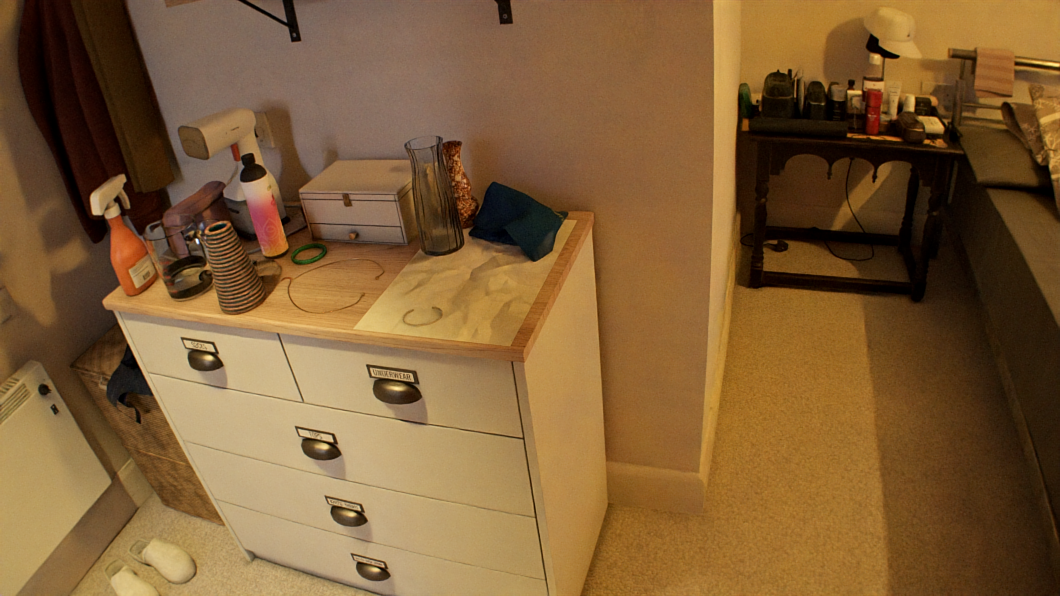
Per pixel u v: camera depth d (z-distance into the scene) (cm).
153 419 160.6
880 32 214.7
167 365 132.3
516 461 114.6
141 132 149.8
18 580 140.3
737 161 260.9
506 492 120.2
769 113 226.1
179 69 146.2
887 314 234.1
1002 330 172.9
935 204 215.5
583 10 114.7
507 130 132.0
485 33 122.2
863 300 242.9
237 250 112.3
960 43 222.8
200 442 145.0
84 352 166.1
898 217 267.5
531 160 134.1
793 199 280.3
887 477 173.8
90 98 145.5
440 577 144.4
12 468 140.8
